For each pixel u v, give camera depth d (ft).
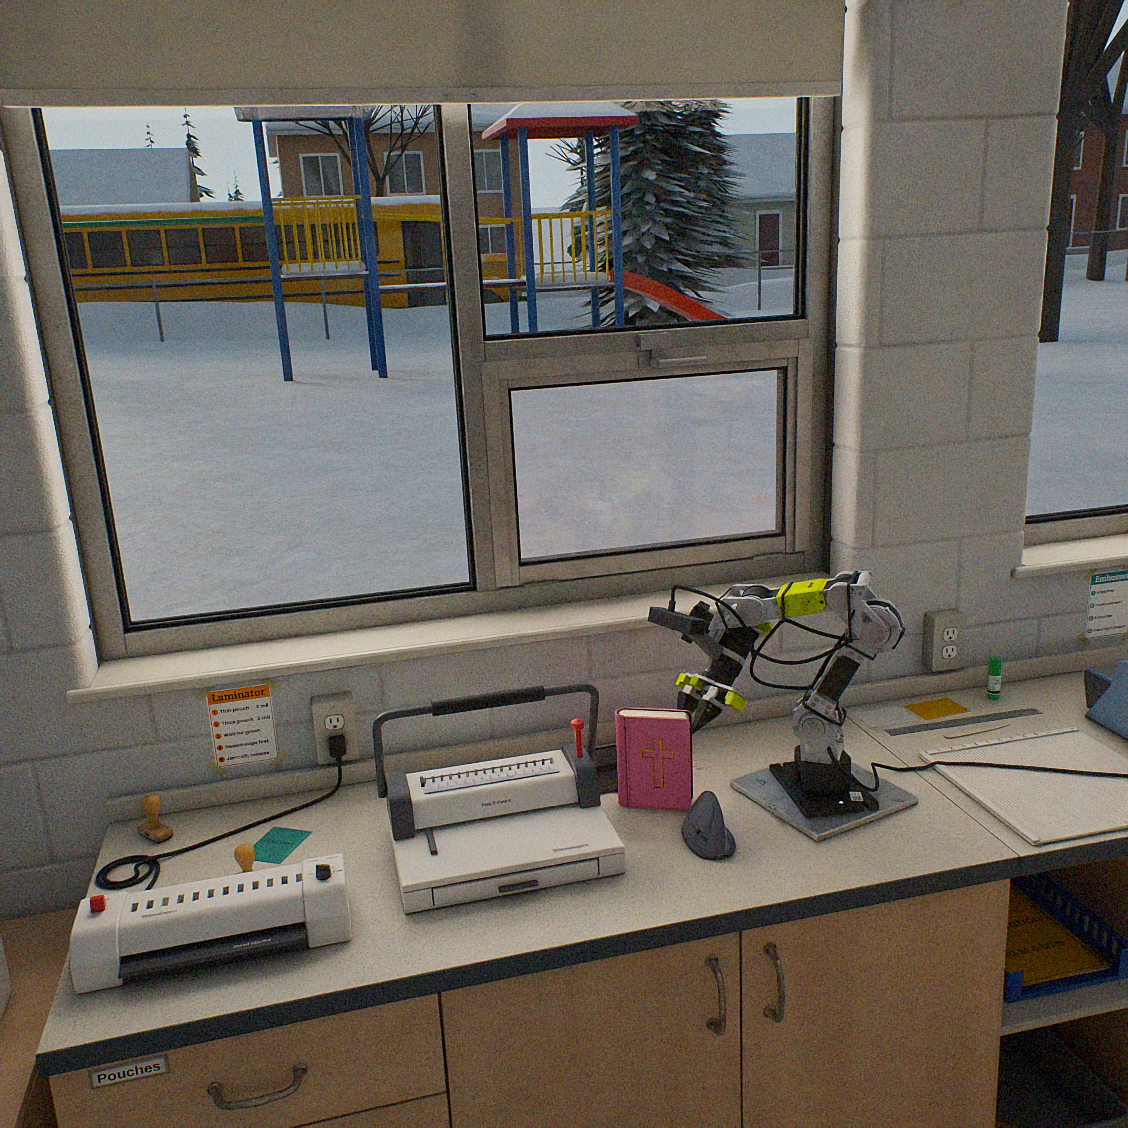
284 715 6.433
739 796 6.160
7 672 5.980
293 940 4.888
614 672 6.901
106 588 6.406
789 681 7.239
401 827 5.567
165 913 4.903
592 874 5.394
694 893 5.269
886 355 6.793
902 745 6.681
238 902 4.958
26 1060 5.159
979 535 7.324
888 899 5.317
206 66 5.674
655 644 6.921
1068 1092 7.080
